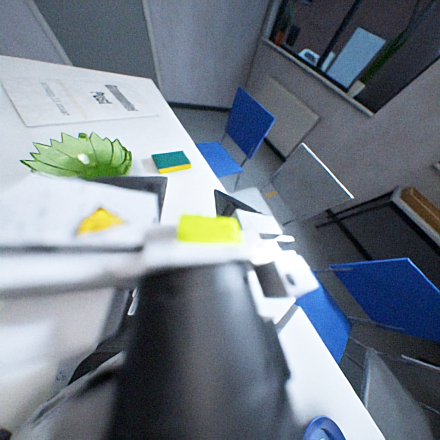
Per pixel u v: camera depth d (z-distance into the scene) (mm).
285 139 1778
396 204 903
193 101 1872
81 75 417
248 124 718
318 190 553
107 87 421
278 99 1632
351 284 551
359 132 1200
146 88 505
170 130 424
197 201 324
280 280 53
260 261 58
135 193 50
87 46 1060
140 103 435
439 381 436
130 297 183
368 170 1254
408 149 1002
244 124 739
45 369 143
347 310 1137
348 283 560
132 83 491
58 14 890
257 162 1799
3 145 241
